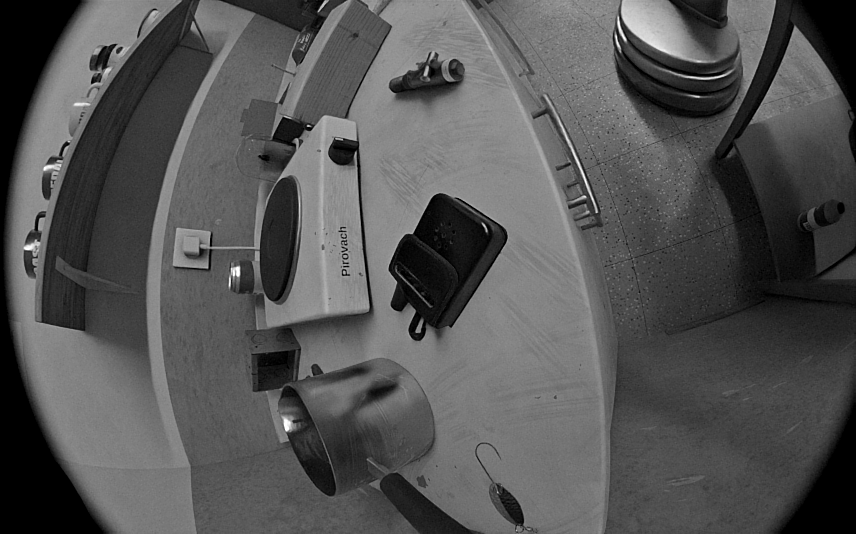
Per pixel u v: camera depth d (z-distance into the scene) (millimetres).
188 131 386
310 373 370
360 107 330
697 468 124
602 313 406
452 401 195
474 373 185
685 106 591
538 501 134
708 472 106
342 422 148
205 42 376
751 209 479
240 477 245
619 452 238
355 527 185
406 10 299
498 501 149
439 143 226
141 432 165
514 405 162
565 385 142
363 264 260
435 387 207
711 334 454
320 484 151
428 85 233
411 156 248
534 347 159
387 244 259
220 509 145
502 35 1204
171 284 324
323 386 170
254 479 252
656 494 129
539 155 167
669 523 81
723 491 67
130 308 236
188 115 383
